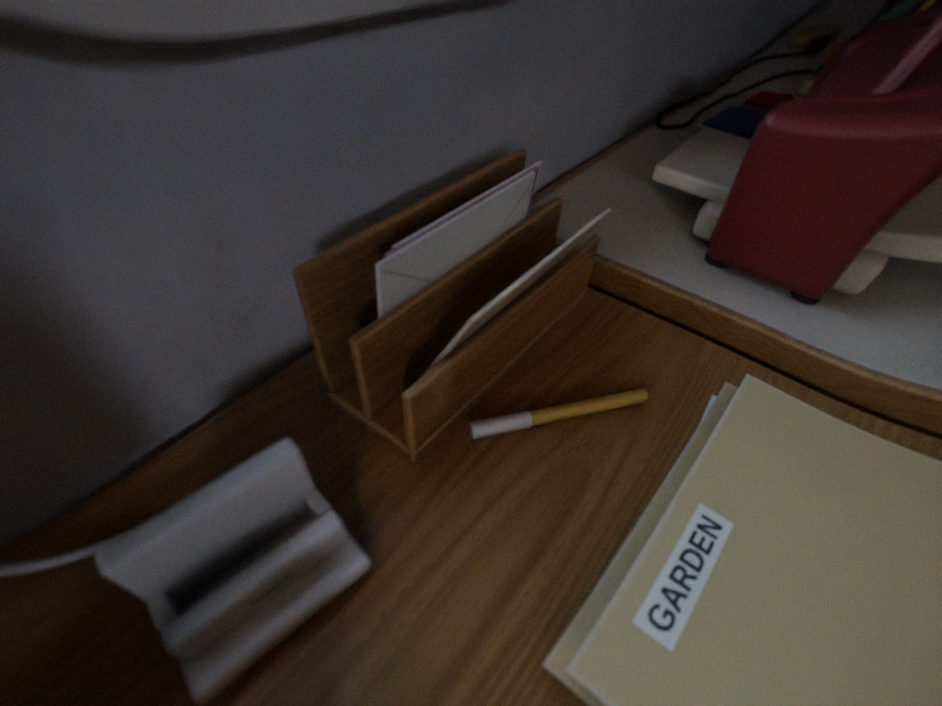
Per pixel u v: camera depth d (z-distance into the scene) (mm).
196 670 226
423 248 296
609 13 551
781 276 449
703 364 406
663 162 521
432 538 293
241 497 233
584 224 542
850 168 376
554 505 311
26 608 263
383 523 298
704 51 877
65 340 263
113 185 246
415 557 284
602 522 304
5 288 238
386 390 332
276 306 371
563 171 650
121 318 279
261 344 377
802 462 314
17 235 232
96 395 289
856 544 274
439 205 350
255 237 328
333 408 360
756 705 216
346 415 356
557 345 417
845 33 1151
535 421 347
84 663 245
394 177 406
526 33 450
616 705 210
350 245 299
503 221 362
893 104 376
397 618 260
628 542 285
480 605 267
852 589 256
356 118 346
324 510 265
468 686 238
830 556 268
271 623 241
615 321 442
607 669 220
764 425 336
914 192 372
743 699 216
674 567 257
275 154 310
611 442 347
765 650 230
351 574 262
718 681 219
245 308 349
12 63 215
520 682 240
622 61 634
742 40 1036
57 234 240
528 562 284
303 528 257
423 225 346
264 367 390
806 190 398
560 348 414
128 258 267
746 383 366
